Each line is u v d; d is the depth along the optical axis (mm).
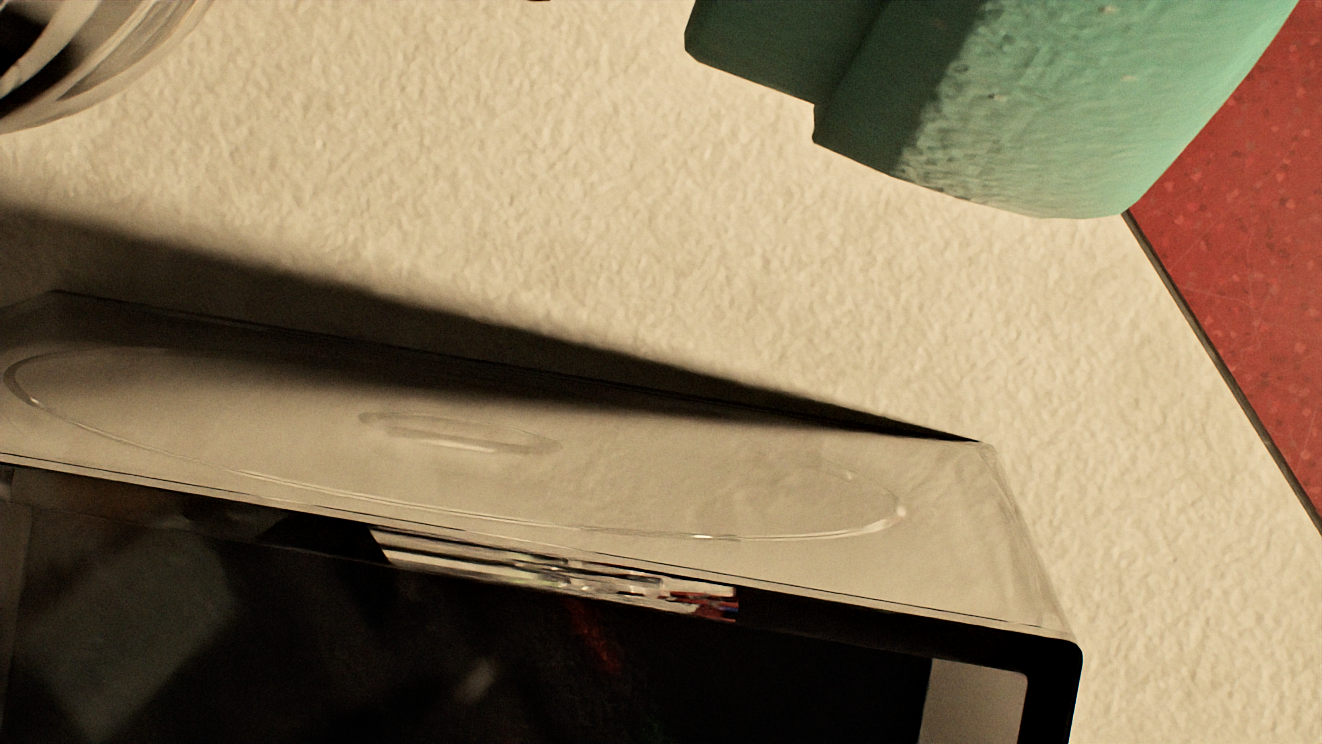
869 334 229
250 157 230
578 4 227
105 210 231
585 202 229
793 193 228
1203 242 1121
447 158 229
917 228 228
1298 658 230
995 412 229
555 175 229
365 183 230
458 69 228
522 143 229
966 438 230
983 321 228
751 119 228
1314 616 230
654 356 230
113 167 231
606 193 229
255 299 231
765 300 229
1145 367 228
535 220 229
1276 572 230
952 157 59
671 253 229
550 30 228
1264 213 1118
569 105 228
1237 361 1125
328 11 228
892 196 228
